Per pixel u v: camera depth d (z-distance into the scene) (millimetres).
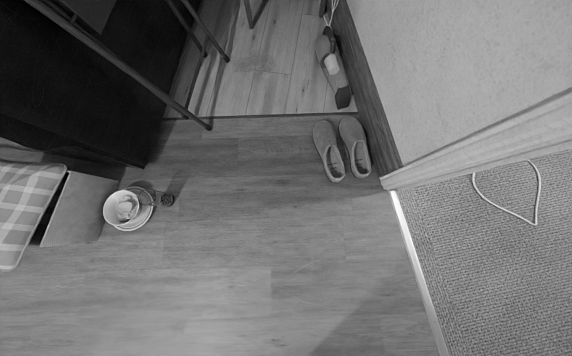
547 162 901
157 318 772
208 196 877
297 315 772
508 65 366
